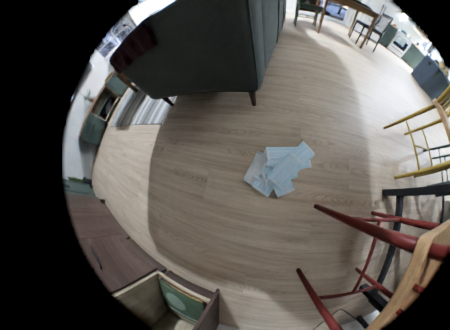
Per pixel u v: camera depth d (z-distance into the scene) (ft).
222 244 1.457
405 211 1.359
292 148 1.760
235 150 1.833
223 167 1.767
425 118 2.046
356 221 0.745
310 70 2.347
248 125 1.946
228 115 2.023
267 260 1.379
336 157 1.745
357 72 2.419
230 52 0.892
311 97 2.084
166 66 0.947
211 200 1.638
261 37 0.863
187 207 1.612
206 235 1.493
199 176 1.742
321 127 1.895
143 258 0.997
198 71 1.138
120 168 1.868
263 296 1.176
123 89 2.915
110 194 1.662
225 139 1.893
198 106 2.138
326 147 1.795
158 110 2.223
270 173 1.626
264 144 1.842
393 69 2.895
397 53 3.850
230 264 1.364
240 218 1.561
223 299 1.138
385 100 2.127
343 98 2.084
